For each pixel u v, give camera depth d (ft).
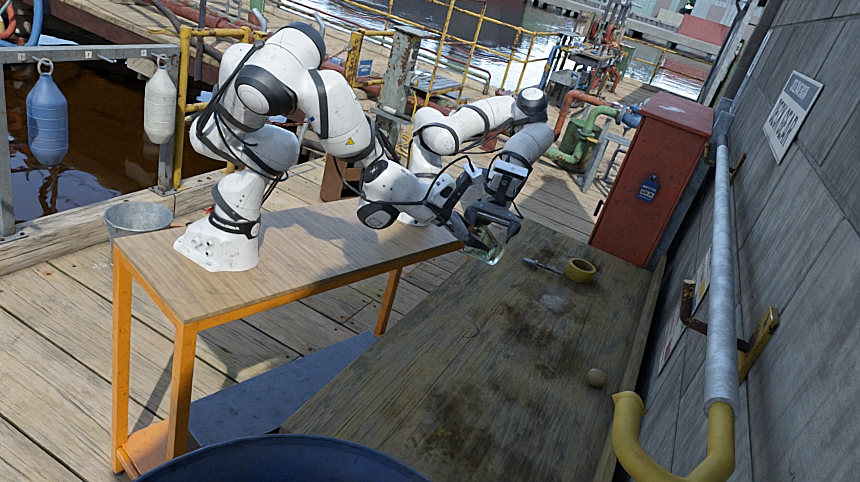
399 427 3.911
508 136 21.194
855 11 3.522
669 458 2.957
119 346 5.253
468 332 5.122
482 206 5.077
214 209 4.772
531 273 6.468
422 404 4.166
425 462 3.704
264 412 6.258
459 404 4.269
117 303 5.032
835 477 1.339
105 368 7.267
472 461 3.816
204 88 27.515
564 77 28.803
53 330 7.599
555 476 3.891
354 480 2.850
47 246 8.696
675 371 3.888
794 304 2.164
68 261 8.924
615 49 38.309
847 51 3.240
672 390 3.691
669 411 3.486
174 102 9.347
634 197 7.442
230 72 3.719
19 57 7.396
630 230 7.594
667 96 8.925
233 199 4.597
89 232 9.268
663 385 4.090
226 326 8.567
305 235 5.710
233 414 6.125
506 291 5.956
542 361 5.027
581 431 4.358
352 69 14.292
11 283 8.172
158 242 4.940
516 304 5.775
